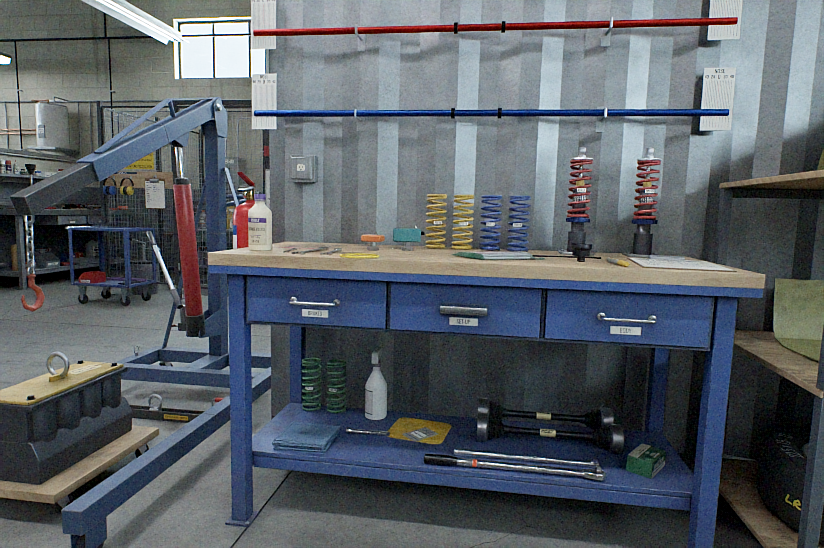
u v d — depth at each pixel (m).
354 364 2.216
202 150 7.561
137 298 5.682
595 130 1.975
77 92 7.786
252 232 1.669
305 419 1.984
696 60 1.891
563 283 1.422
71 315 4.747
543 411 2.143
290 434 1.788
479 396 2.176
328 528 1.683
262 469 2.051
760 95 1.896
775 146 1.890
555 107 1.999
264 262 1.541
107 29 7.606
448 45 2.012
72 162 7.479
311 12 2.085
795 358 1.552
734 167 1.935
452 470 1.625
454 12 1.995
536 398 2.132
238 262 1.554
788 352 1.621
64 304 5.247
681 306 1.411
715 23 1.810
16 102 7.934
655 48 1.930
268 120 2.089
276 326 2.264
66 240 7.459
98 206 7.389
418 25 1.959
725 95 1.838
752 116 1.908
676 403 2.036
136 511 1.749
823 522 1.443
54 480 1.709
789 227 1.907
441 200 2.083
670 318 1.419
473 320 1.498
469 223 2.097
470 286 1.489
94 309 5.039
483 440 1.807
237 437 1.664
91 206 7.242
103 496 1.508
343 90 2.115
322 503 1.825
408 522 1.727
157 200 5.579
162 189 5.558
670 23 1.829
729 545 1.648
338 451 1.729
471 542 1.630
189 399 2.769
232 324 1.622
